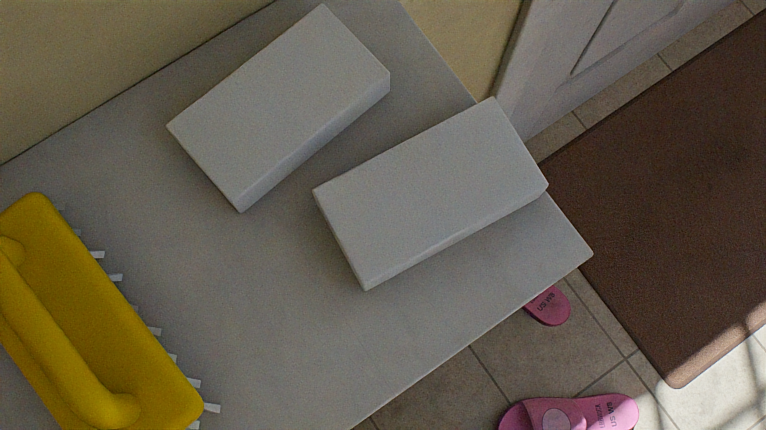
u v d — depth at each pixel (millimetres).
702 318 1324
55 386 301
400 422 1281
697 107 1428
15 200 399
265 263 390
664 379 1296
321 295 386
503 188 374
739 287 1338
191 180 402
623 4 961
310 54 393
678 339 1314
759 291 1336
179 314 383
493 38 741
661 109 1427
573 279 1345
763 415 1285
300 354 378
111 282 356
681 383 1294
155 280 388
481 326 382
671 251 1355
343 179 375
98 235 394
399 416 1283
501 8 680
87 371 305
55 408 335
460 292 386
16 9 314
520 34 743
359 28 425
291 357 378
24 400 372
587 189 1385
